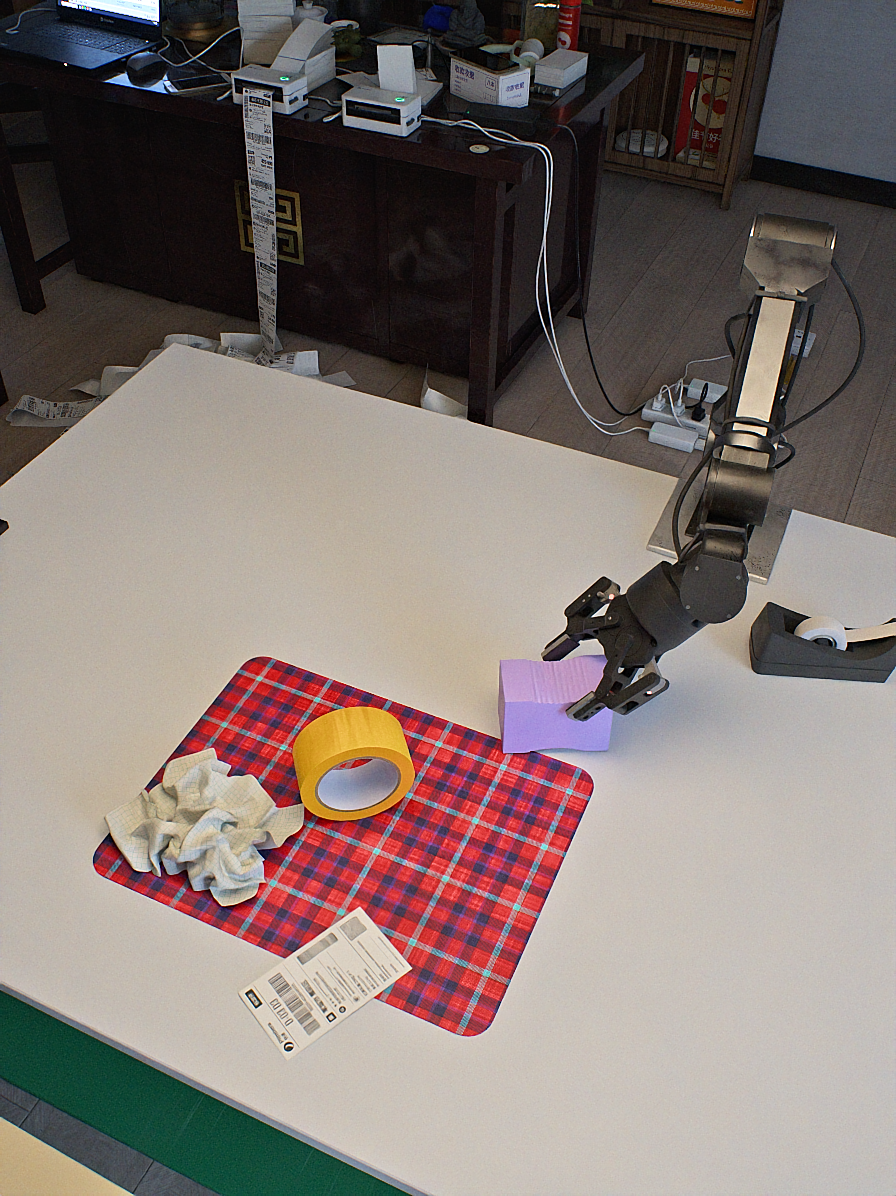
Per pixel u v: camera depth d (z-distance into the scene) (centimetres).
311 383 165.3
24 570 134.4
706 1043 93.0
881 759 115.4
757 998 96.0
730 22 342.9
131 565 135.4
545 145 228.8
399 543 139.2
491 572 135.5
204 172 286.4
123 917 100.7
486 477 149.3
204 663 123.8
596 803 110.8
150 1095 135.9
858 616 130.9
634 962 98.3
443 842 106.9
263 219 256.3
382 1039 92.9
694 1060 91.9
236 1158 130.7
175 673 122.6
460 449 153.8
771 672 123.3
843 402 291.4
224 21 282.2
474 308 250.7
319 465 150.6
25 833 107.1
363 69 259.2
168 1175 150.2
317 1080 90.2
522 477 149.4
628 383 296.0
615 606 110.3
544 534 140.9
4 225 300.1
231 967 97.4
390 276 281.5
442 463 151.4
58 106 293.6
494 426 280.4
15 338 308.2
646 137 389.1
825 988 96.7
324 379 294.7
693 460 271.4
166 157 288.7
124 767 113.1
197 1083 90.4
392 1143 86.7
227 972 97.0
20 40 267.6
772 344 103.7
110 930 99.7
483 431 157.0
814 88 368.0
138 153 291.9
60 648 125.1
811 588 134.4
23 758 113.7
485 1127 87.7
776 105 376.7
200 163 285.2
